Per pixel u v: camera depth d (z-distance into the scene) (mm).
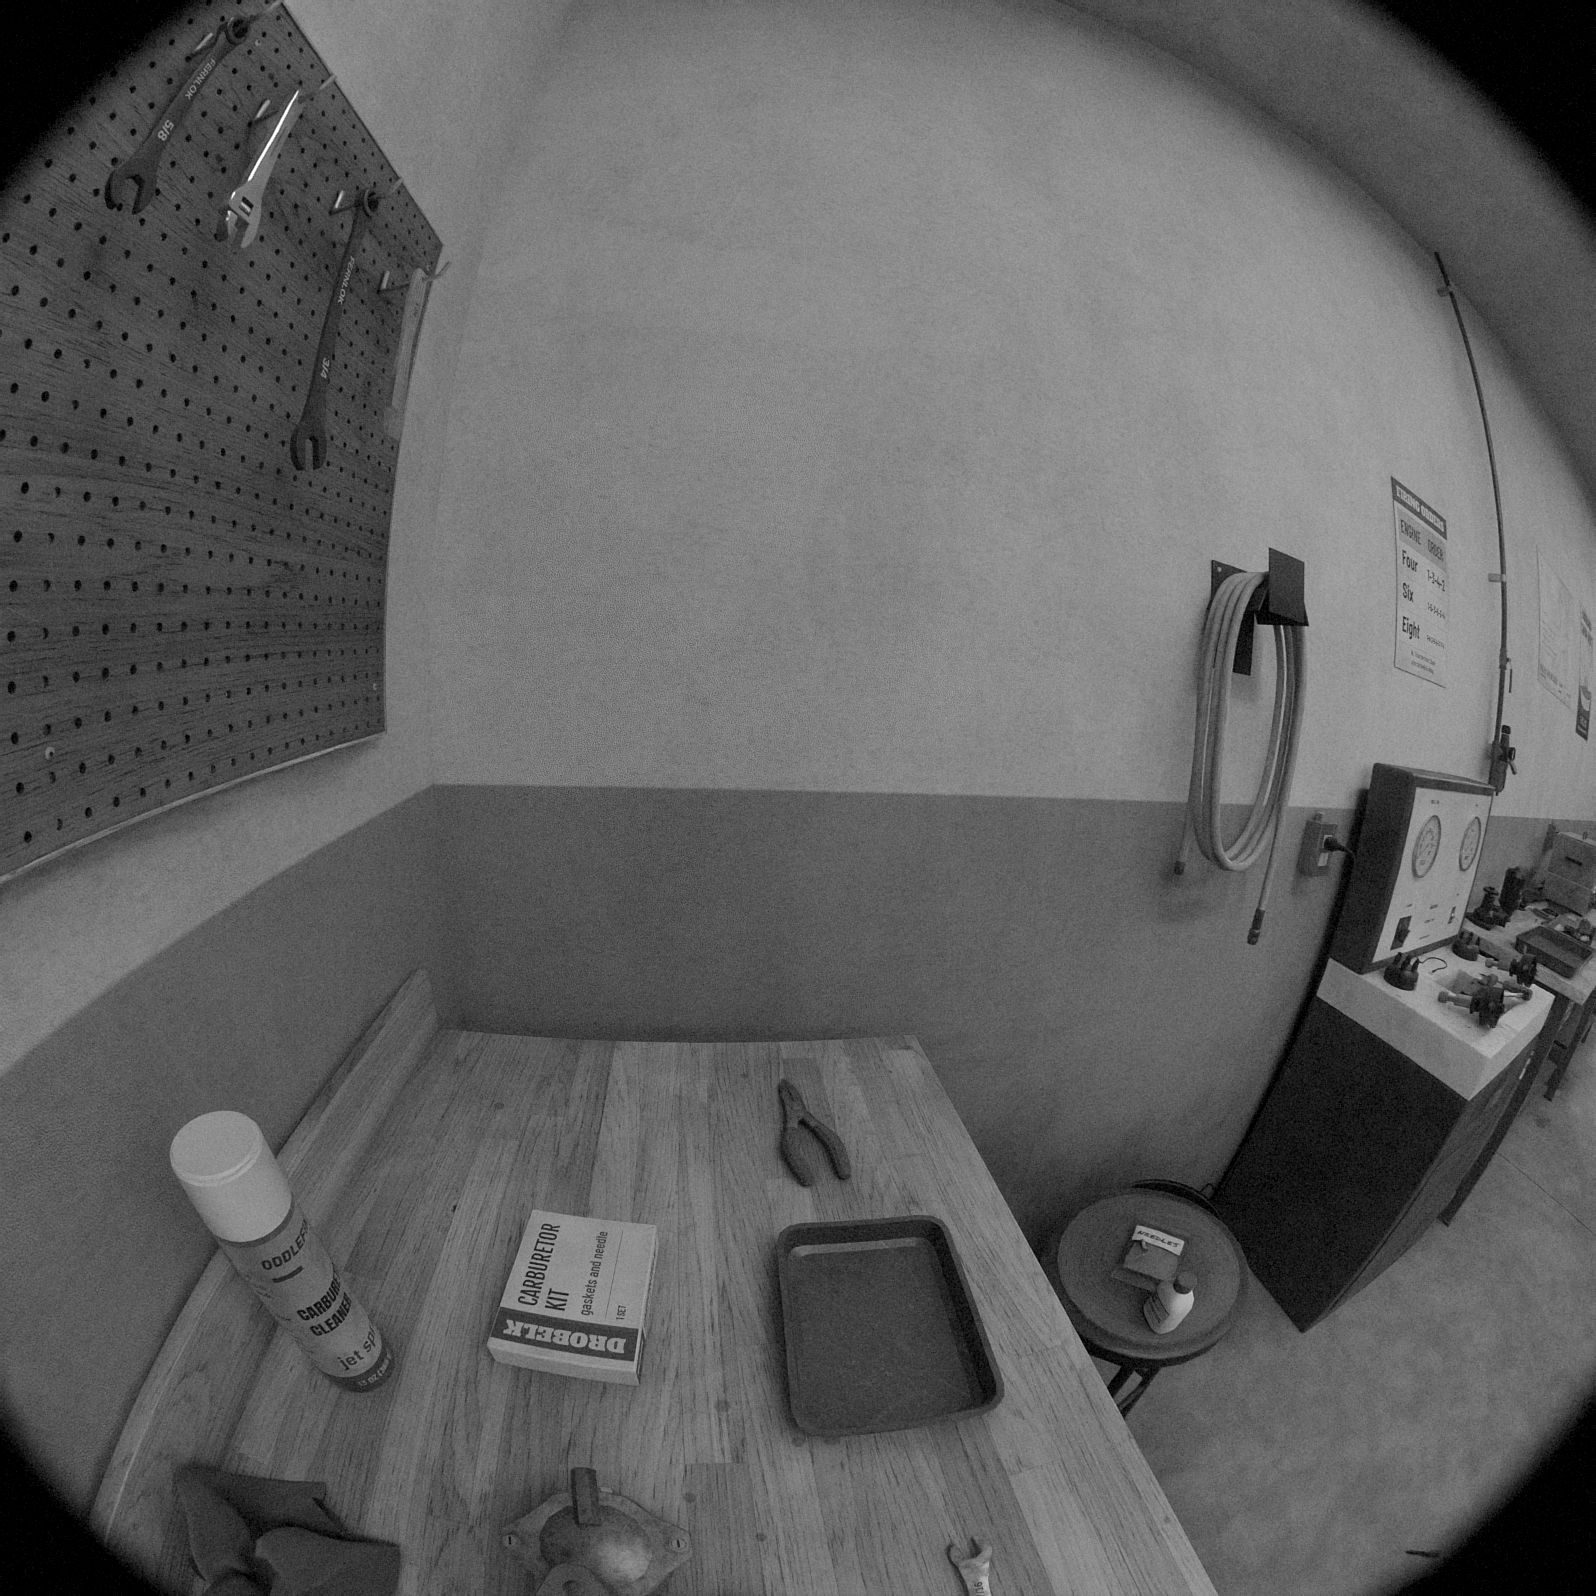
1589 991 593
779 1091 690
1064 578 842
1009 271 706
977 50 537
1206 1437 611
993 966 982
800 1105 648
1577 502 1002
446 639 760
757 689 831
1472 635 1003
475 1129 564
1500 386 815
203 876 331
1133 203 669
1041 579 838
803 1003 954
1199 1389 743
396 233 365
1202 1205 991
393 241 367
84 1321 94
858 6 482
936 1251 448
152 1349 136
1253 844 920
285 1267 209
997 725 884
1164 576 858
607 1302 363
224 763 335
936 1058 1015
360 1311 261
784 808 875
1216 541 853
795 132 601
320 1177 395
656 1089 677
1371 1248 698
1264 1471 456
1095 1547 153
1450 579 948
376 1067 545
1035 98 585
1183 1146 1212
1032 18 486
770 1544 190
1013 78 565
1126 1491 191
